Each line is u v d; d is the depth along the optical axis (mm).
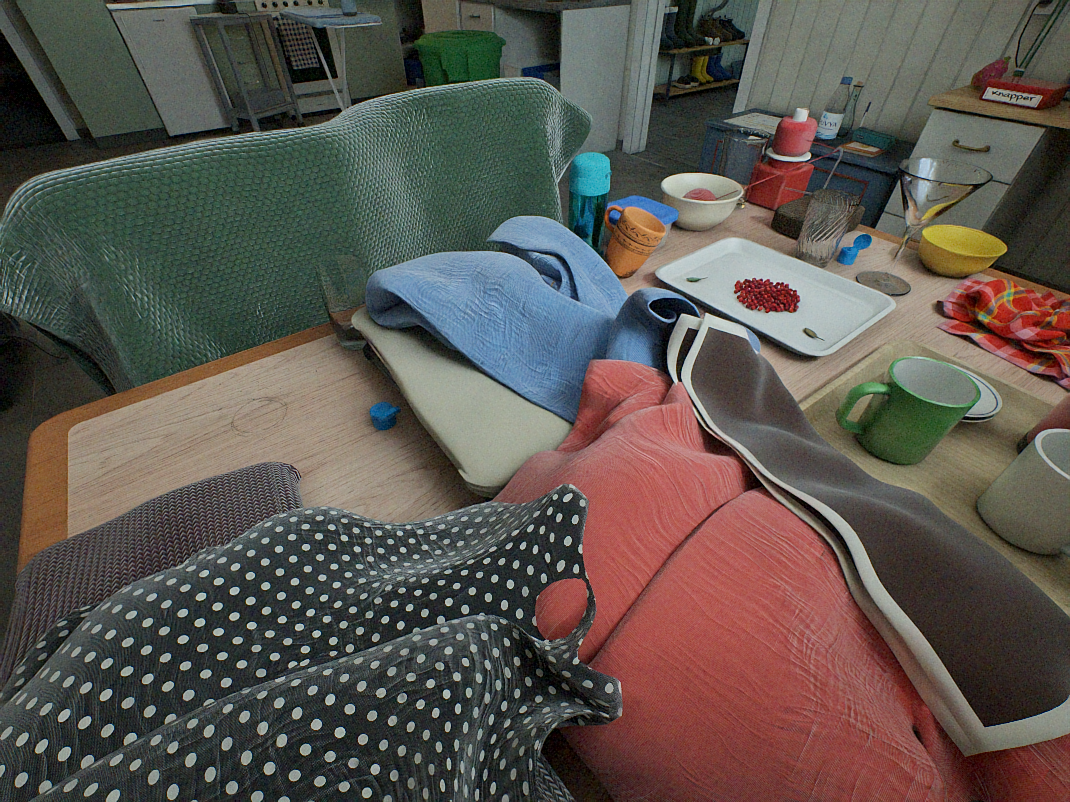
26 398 1724
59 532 493
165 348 730
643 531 321
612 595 296
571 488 325
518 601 314
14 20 3646
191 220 715
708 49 5079
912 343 667
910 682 309
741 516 343
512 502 395
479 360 549
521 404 522
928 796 250
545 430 499
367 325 623
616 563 307
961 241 864
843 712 260
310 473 543
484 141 1038
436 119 975
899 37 2147
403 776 233
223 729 240
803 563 318
